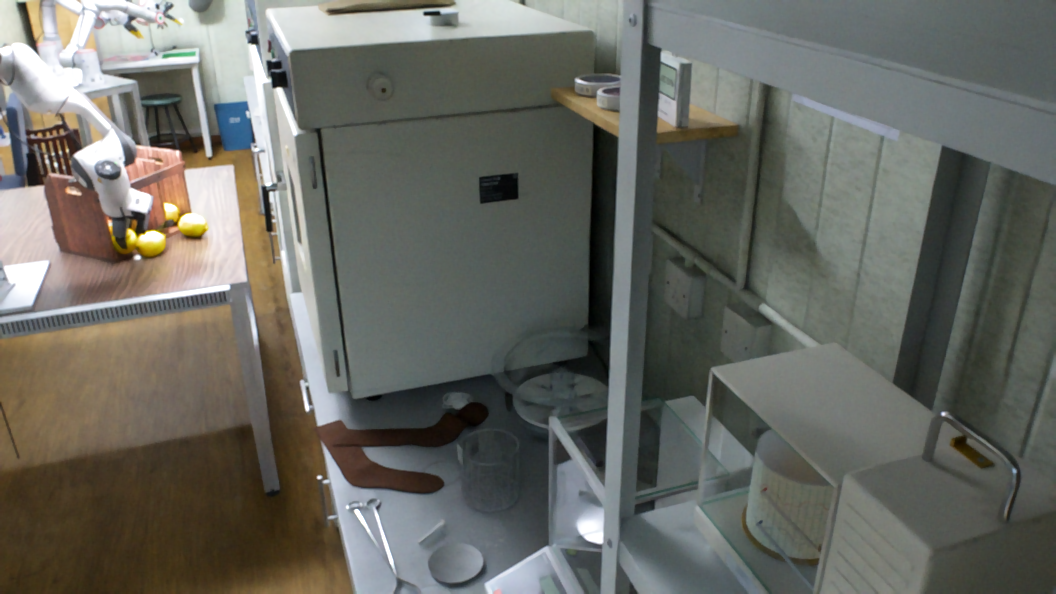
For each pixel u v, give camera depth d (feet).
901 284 3.328
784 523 2.604
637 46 2.191
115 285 7.845
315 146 4.953
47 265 8.160
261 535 8.466
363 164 5.060
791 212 3.947
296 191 5.496
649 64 2.318
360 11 6.123
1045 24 1.766
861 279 3.554
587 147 5.505
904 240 3.275
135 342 12.150
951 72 1.290
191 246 8.694
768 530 2.657
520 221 5.568
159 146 20.947
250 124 21.038
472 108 5.140
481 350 5.884
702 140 4.575
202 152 21.083
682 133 4.150
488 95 5.139
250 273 14.317
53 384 11.115
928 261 2.993
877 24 1.751
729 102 4.300
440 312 5.653
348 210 5.148
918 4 2.064
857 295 3.595
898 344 3.396
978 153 1.233
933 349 3.114
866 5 2.042
